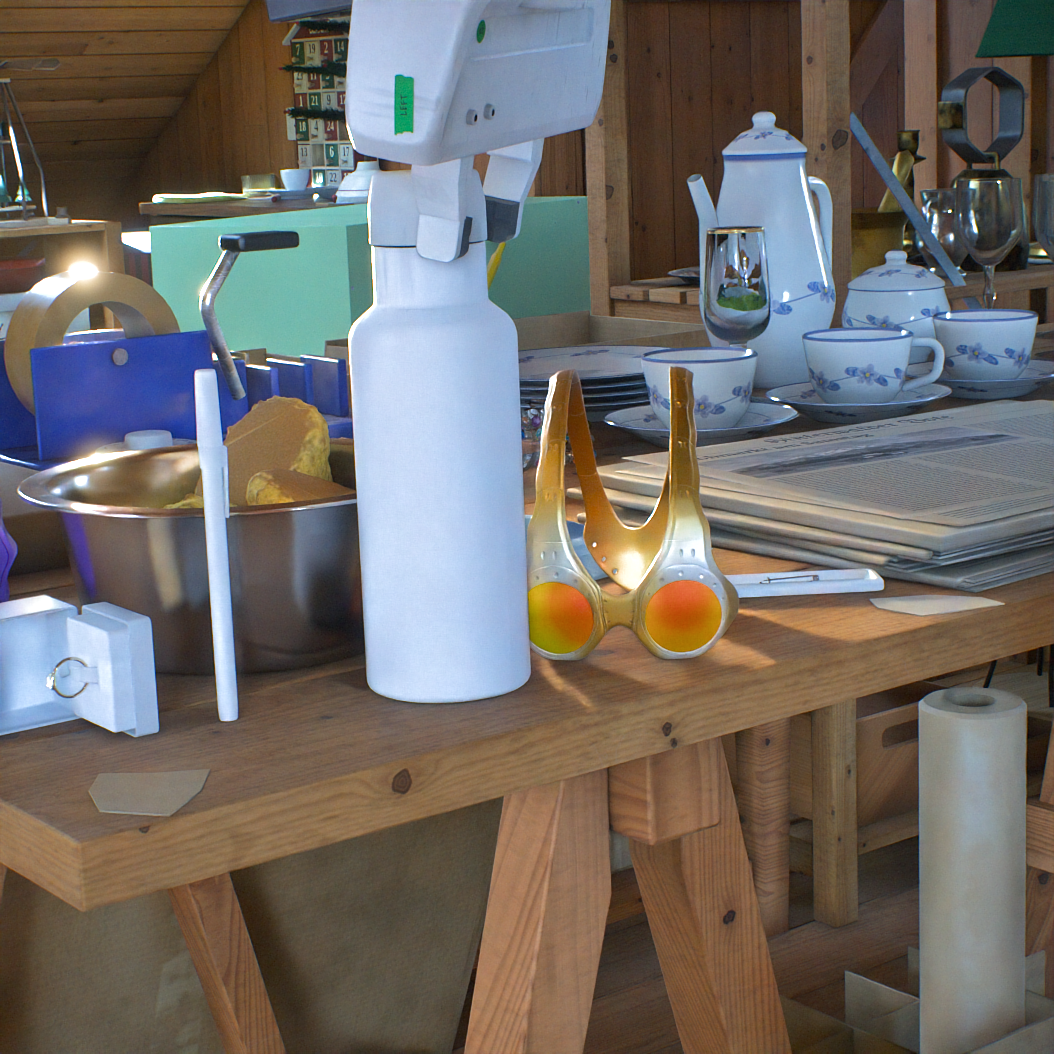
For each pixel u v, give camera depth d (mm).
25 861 810
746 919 1082
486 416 911
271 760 859
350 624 1001
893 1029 2085
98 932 1690
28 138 4865
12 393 1544
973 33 3462
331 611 991
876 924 2668
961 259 2751
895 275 1981
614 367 1814
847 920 2670
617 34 2779
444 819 1876
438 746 869
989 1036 1844
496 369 912
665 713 936
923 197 2744
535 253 3876
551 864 999
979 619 1055
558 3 867
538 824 1007
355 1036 1960
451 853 1906
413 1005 1989
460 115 828
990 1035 1844
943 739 1806
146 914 1712
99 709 901
